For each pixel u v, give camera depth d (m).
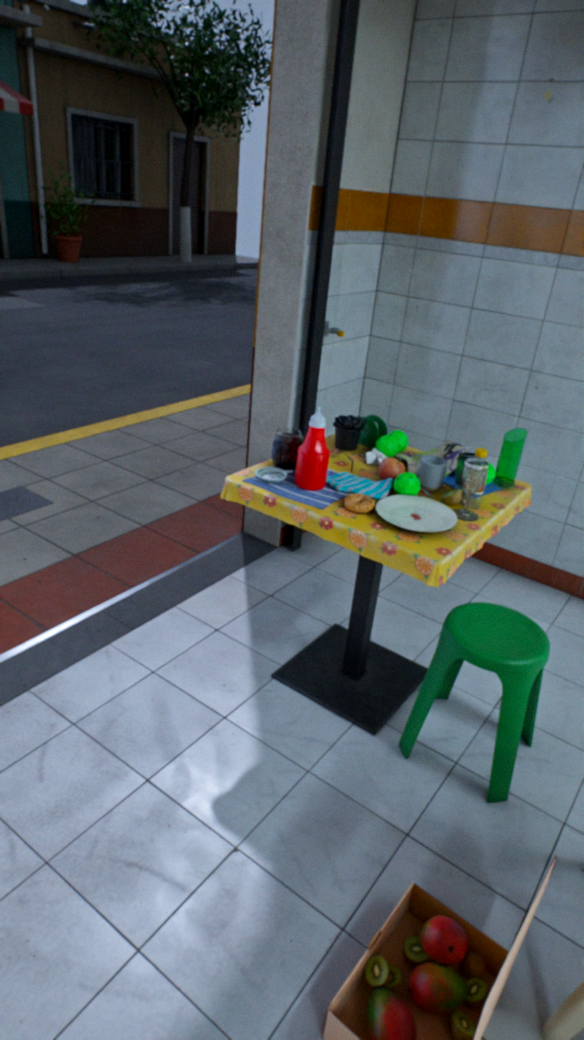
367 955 1.406
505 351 2.815
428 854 1.731
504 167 2.598
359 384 3.247
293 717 2.132
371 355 3.198
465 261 2.797
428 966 1.398
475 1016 1.398
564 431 2.775
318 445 1.852
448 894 1.637
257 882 1.620
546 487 2.894
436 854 1.736
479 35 2.509
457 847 1.758
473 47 2.533
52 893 1.552
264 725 2.090
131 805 1.784
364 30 2.415
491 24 2.475
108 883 1.585
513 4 2.416
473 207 2.711
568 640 2.657
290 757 1.982
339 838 1.750
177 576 2.823
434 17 2.581
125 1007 1.356
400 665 2.406
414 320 3.013
